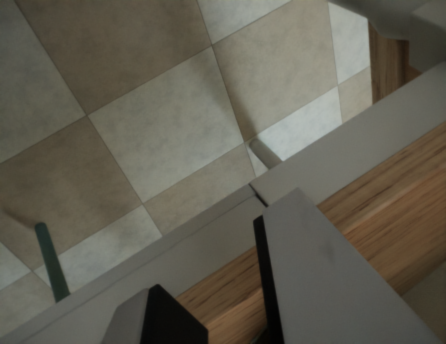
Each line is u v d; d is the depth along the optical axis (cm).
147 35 97.0
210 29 103.2
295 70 121.7
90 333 34.2
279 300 5.0
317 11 114.5
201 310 25.4
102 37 92.7
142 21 94.8
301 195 6.3
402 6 47.5
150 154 114.3
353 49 127.4
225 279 26.2
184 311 7.3
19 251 111.7
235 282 26.0
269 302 5.2
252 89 118.3
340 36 122.6
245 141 127.2
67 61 92.0
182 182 124.5
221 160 126.9
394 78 69.3
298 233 5.7
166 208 127.0
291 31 114.1
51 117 96.9
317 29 117.6
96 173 109.9
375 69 72.3
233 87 115.1
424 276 35.4
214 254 35.8
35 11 84.3
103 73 97.0
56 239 115.0
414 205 28.3
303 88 126.6
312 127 137.0
